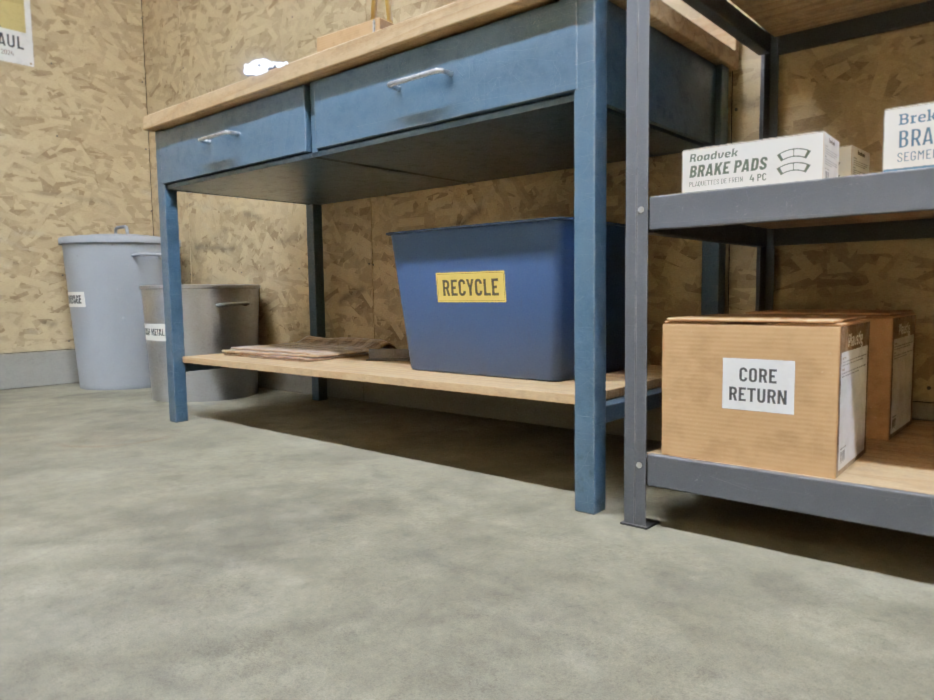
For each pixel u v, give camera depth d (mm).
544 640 773
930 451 1115
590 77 1143
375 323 2430
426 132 1397
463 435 1887
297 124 1640
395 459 1624
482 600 875
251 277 2897
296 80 1607
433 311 1590
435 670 714
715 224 1022
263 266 2836
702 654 739
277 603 875
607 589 902
